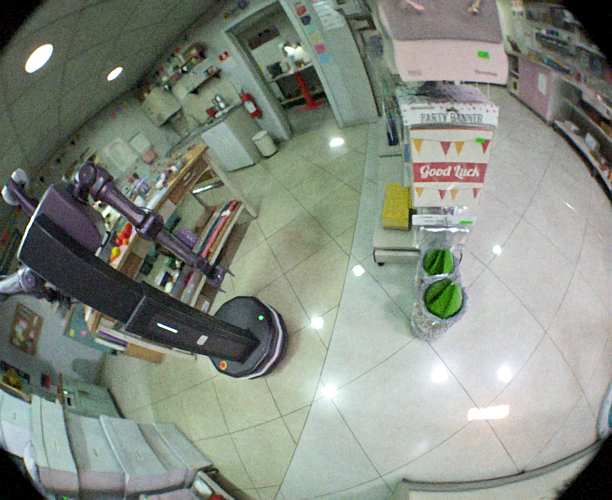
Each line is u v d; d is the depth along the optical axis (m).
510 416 0.395
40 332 1.061
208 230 1.759
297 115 3.692
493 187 1.123
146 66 1.708
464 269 0.973
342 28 1.311
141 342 0.993
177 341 0.633
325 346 1.096
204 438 0.937
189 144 2.787
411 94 0.304
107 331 0.795
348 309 1.170
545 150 0.945
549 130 0.976
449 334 0.834
